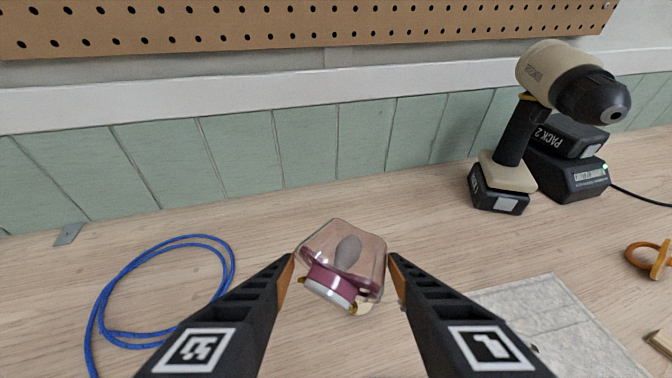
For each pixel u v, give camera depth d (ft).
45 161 1.034
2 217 1.127
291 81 1.103
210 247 1.139
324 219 1.305
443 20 1.067
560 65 0.921
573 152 1.360
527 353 0.221
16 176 1.038
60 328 0.885
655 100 1.996
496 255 1.152
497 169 1.308
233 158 1.267
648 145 1.966
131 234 1.208
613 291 1.028
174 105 1.031
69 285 1.007
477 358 0.215
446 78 1.316
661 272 1.045
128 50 0.836
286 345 0.856
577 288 1.035
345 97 1.222
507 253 1.162
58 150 1.022
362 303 0.882
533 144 1.564
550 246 1.197
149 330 0.885
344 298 0.414
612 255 1.164
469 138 1.665
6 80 0.855
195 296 0.981
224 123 1.143
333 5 0.920
